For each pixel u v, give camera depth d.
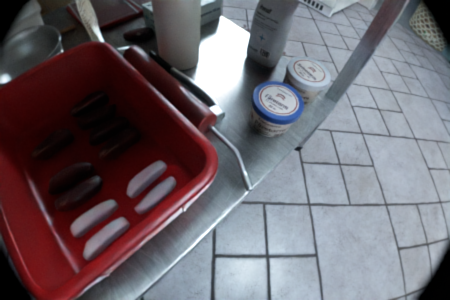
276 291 0.552
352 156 0.810
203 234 0.360
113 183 0.385
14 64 0.484
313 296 0.551
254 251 0.601
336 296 0.554
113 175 0.393
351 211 0.693
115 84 0.473
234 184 0.413
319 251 0.617
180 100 0.442
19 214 0.266
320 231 0.649
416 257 0.624
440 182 0.794
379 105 0.988
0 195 0.244
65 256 0.306
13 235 0.220
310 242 0.629
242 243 0.610
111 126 0.417
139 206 0.349
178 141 0.367
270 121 0.424
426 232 0.673
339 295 0.556
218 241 0.606
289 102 0.441
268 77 0.584
